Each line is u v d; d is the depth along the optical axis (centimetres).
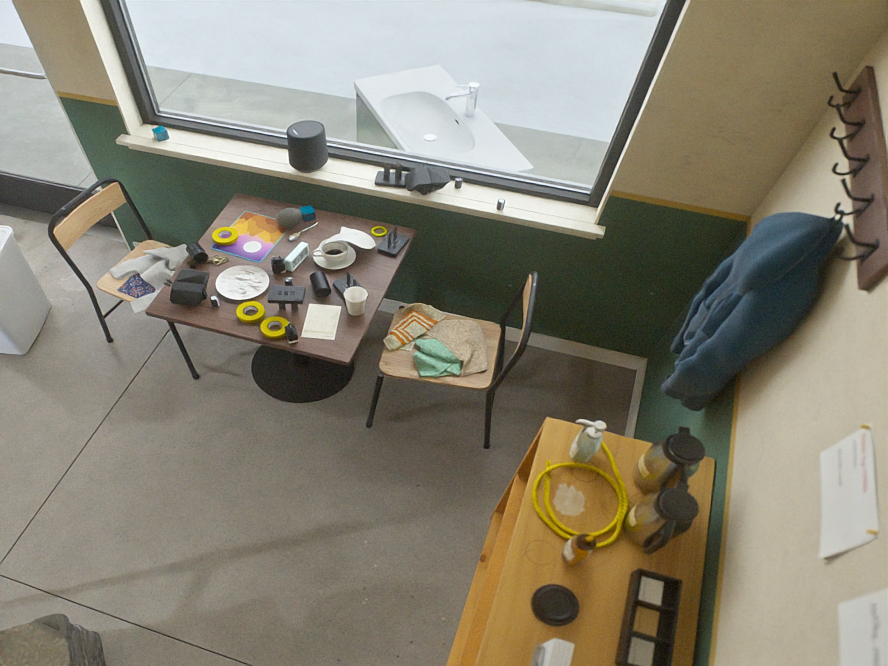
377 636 226.7
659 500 140.1
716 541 149.1
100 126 265.6
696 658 137.7
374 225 248.1
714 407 181.2
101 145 275.6
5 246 270.1
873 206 124.6
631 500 159.9
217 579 239.5
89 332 309.6
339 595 235.4
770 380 150.5
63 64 242.2
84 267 335.0
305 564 242.3
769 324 144.2
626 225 225.1
